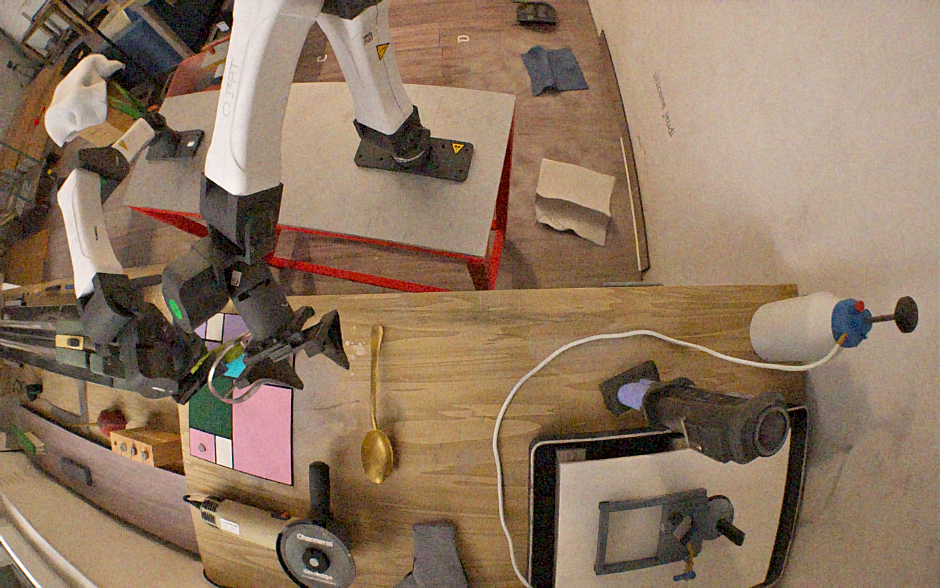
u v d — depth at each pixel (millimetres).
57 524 456
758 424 194
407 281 1467
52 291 769
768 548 420
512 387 550
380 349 571
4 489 410
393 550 525
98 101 1236
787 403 508
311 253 1513
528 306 565
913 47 161
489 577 509
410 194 610
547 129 1518
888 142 277
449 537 509
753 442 195
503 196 1028
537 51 1543
